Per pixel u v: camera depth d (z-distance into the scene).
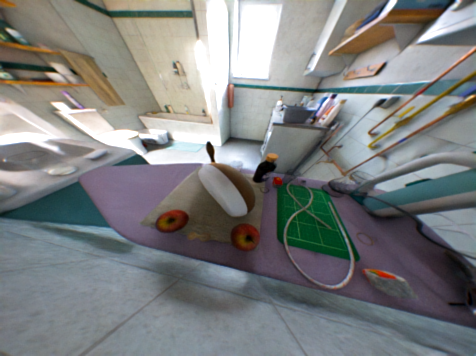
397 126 0.492
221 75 1.510
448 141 0.376
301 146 1.205
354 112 0.818
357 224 0.265
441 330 0.181
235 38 1.439
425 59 0.504
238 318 0.104
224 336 0.082
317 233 0.240
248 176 0.385
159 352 0.062
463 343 0.153
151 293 0.112
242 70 1.700
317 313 0.146
